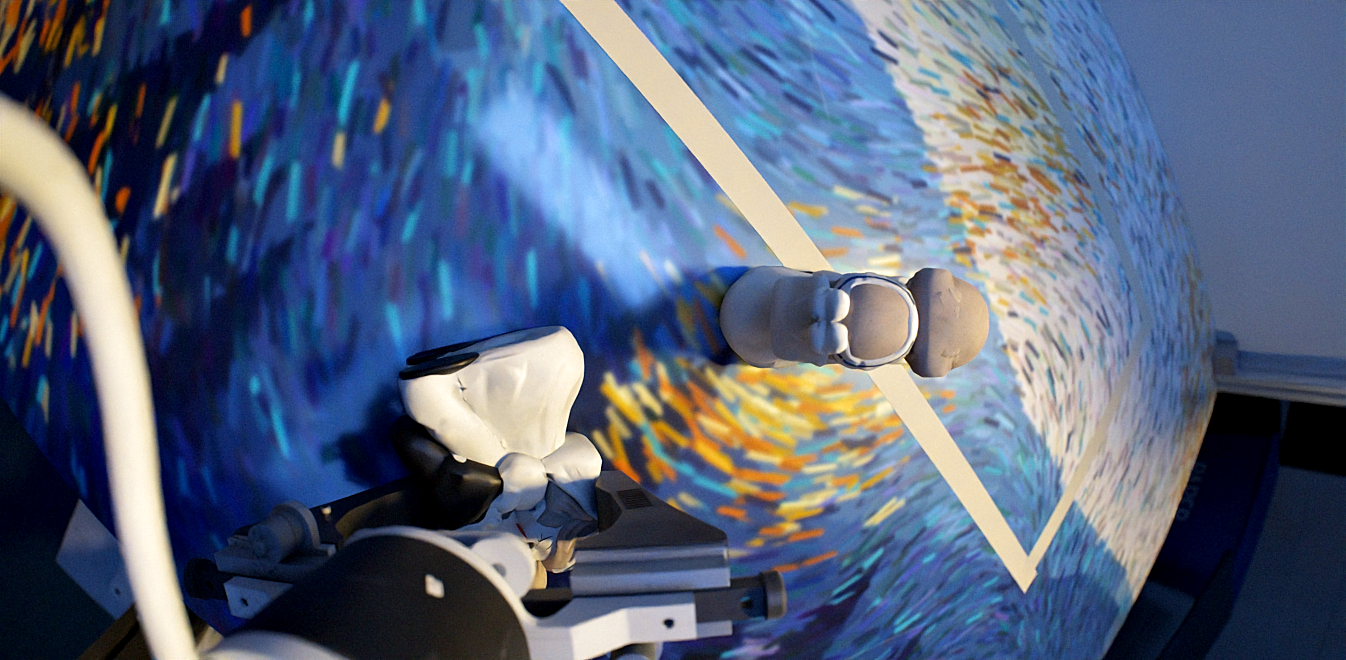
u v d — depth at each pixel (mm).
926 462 326
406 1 186
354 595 71
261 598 100
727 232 258
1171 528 1254
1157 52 419
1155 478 517
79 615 518
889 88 299
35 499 487
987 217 341
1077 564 438
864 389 300
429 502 169
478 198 209
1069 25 397
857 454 300
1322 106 300
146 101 136
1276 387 524
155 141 141
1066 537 421
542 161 219
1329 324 429
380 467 196
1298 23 271
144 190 141
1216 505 1174
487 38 204
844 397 294
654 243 243
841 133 285
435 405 161
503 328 216
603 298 235
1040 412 382
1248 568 1116
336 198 183
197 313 158
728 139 256
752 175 262
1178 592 1288
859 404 299
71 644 494
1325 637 790
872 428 304
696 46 246
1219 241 512
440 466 171
